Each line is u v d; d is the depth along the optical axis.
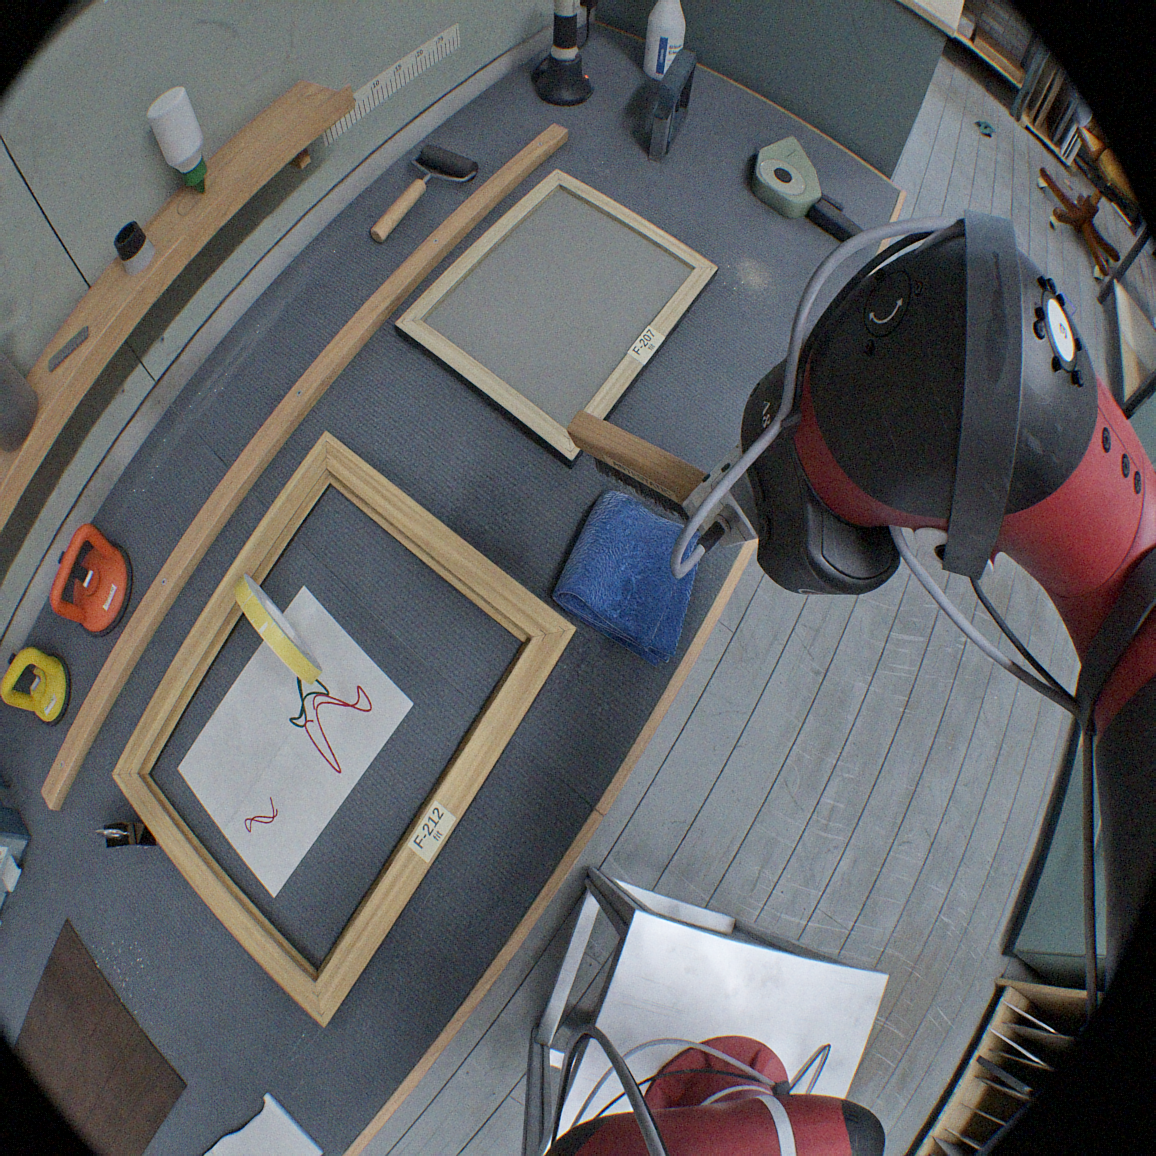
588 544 0.651
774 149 0.867
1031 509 0.159
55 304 0.485
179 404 0.757
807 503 0.251
